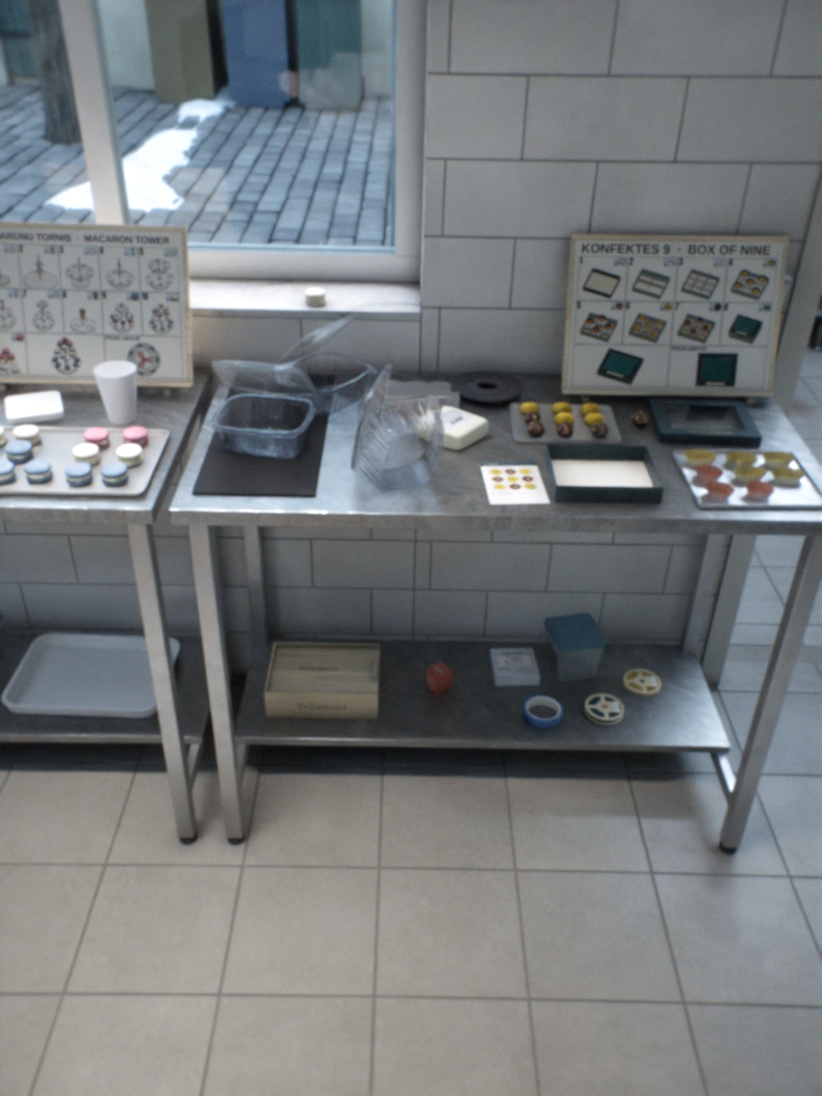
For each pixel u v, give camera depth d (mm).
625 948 2023
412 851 2213
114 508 1697
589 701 2377
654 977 1971
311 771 2407
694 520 1702
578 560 2477
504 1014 1901
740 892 2141
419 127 2092
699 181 1967
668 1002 1931
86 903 2091
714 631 2591
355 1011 1900
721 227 2017
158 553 2473
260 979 1952
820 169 1955
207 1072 1802
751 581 3107
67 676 2436
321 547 2460
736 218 2007
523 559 2476
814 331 4889
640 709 2377
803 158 1944
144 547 1773
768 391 2080
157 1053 1829
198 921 2057
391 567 2493
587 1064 1825
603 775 2413
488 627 2598
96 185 2163
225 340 2158
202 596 1834
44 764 2415
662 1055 1842
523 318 2125
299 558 2479
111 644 2528
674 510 1722
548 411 2038
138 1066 1810
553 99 1886
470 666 2497
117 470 1742
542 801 2340
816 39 1830
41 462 1761
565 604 2554
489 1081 1796
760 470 1816
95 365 2067
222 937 2027
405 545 2455
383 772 2411
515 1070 1813
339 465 1837
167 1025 1873
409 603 2556
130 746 2468
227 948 2009
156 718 2324
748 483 1768
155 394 2078
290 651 2424
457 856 2204
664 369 2068
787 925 2077
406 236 2218
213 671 1936
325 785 2370
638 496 1731
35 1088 1777
